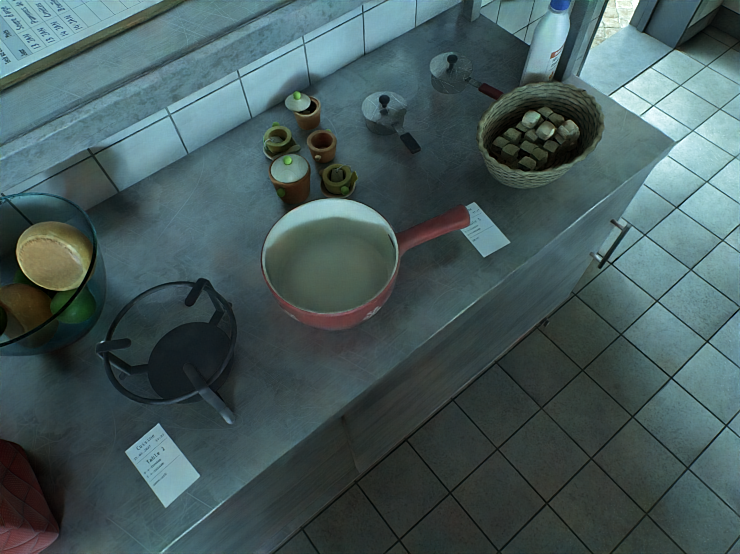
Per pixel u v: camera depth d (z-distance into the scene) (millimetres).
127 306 739
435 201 949
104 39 477
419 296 854
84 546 687
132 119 466
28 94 445
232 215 947
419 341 815
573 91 981
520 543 1470
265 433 752
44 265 740
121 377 792
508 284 948
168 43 473
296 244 891
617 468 1560
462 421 1642
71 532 695
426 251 897
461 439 1615
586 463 1572
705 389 1669
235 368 802
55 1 501
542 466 1569
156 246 919
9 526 603
